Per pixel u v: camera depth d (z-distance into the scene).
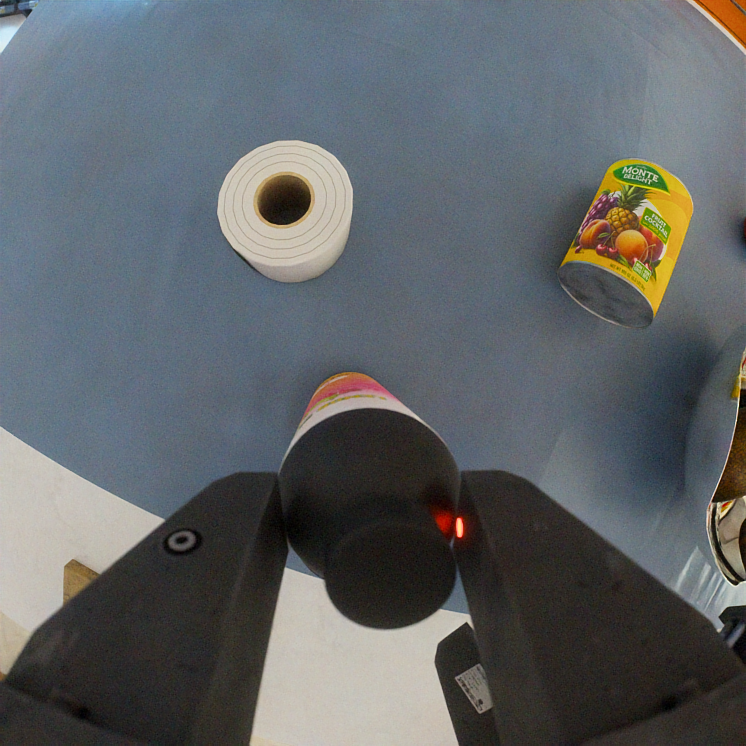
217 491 0.087
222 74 0.251
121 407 0.260
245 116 0.257
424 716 0.309
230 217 0.205
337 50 0.260
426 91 0.271
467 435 0.292
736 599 0.359
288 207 0.262
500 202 0.283
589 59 0.285
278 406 0.275
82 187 0.244
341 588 0.071
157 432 0.265
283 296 0.270
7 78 0.214
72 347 0.252
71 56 0.226
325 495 0.093
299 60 0.257
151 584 0.058
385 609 0.072
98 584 0.055
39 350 0.248
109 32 0.230
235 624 0.056
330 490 0.093
